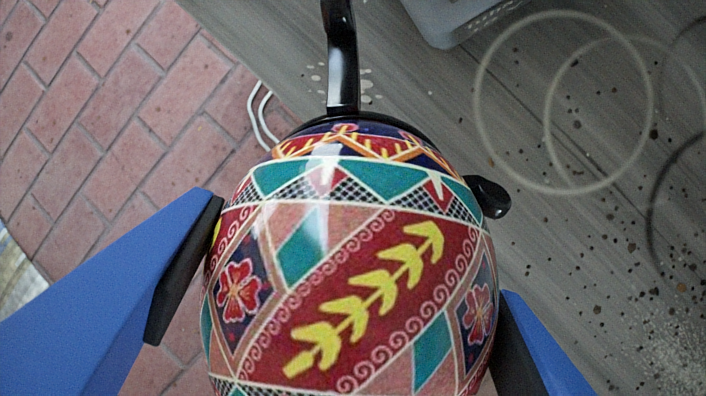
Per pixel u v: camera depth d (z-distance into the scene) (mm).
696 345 279
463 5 216
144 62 1198
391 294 71
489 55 288
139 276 63
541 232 292
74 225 1268
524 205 293
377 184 76
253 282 74
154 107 1202
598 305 289
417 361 71
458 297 74
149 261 67
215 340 77
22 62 1268
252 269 74
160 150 1207
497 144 293
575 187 287
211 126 1179
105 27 1211
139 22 1193
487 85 291
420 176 79
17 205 1301
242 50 316
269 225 76
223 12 316
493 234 297
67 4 1227
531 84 287
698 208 274
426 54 296
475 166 296
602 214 285
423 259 73
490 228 297
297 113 313
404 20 297
